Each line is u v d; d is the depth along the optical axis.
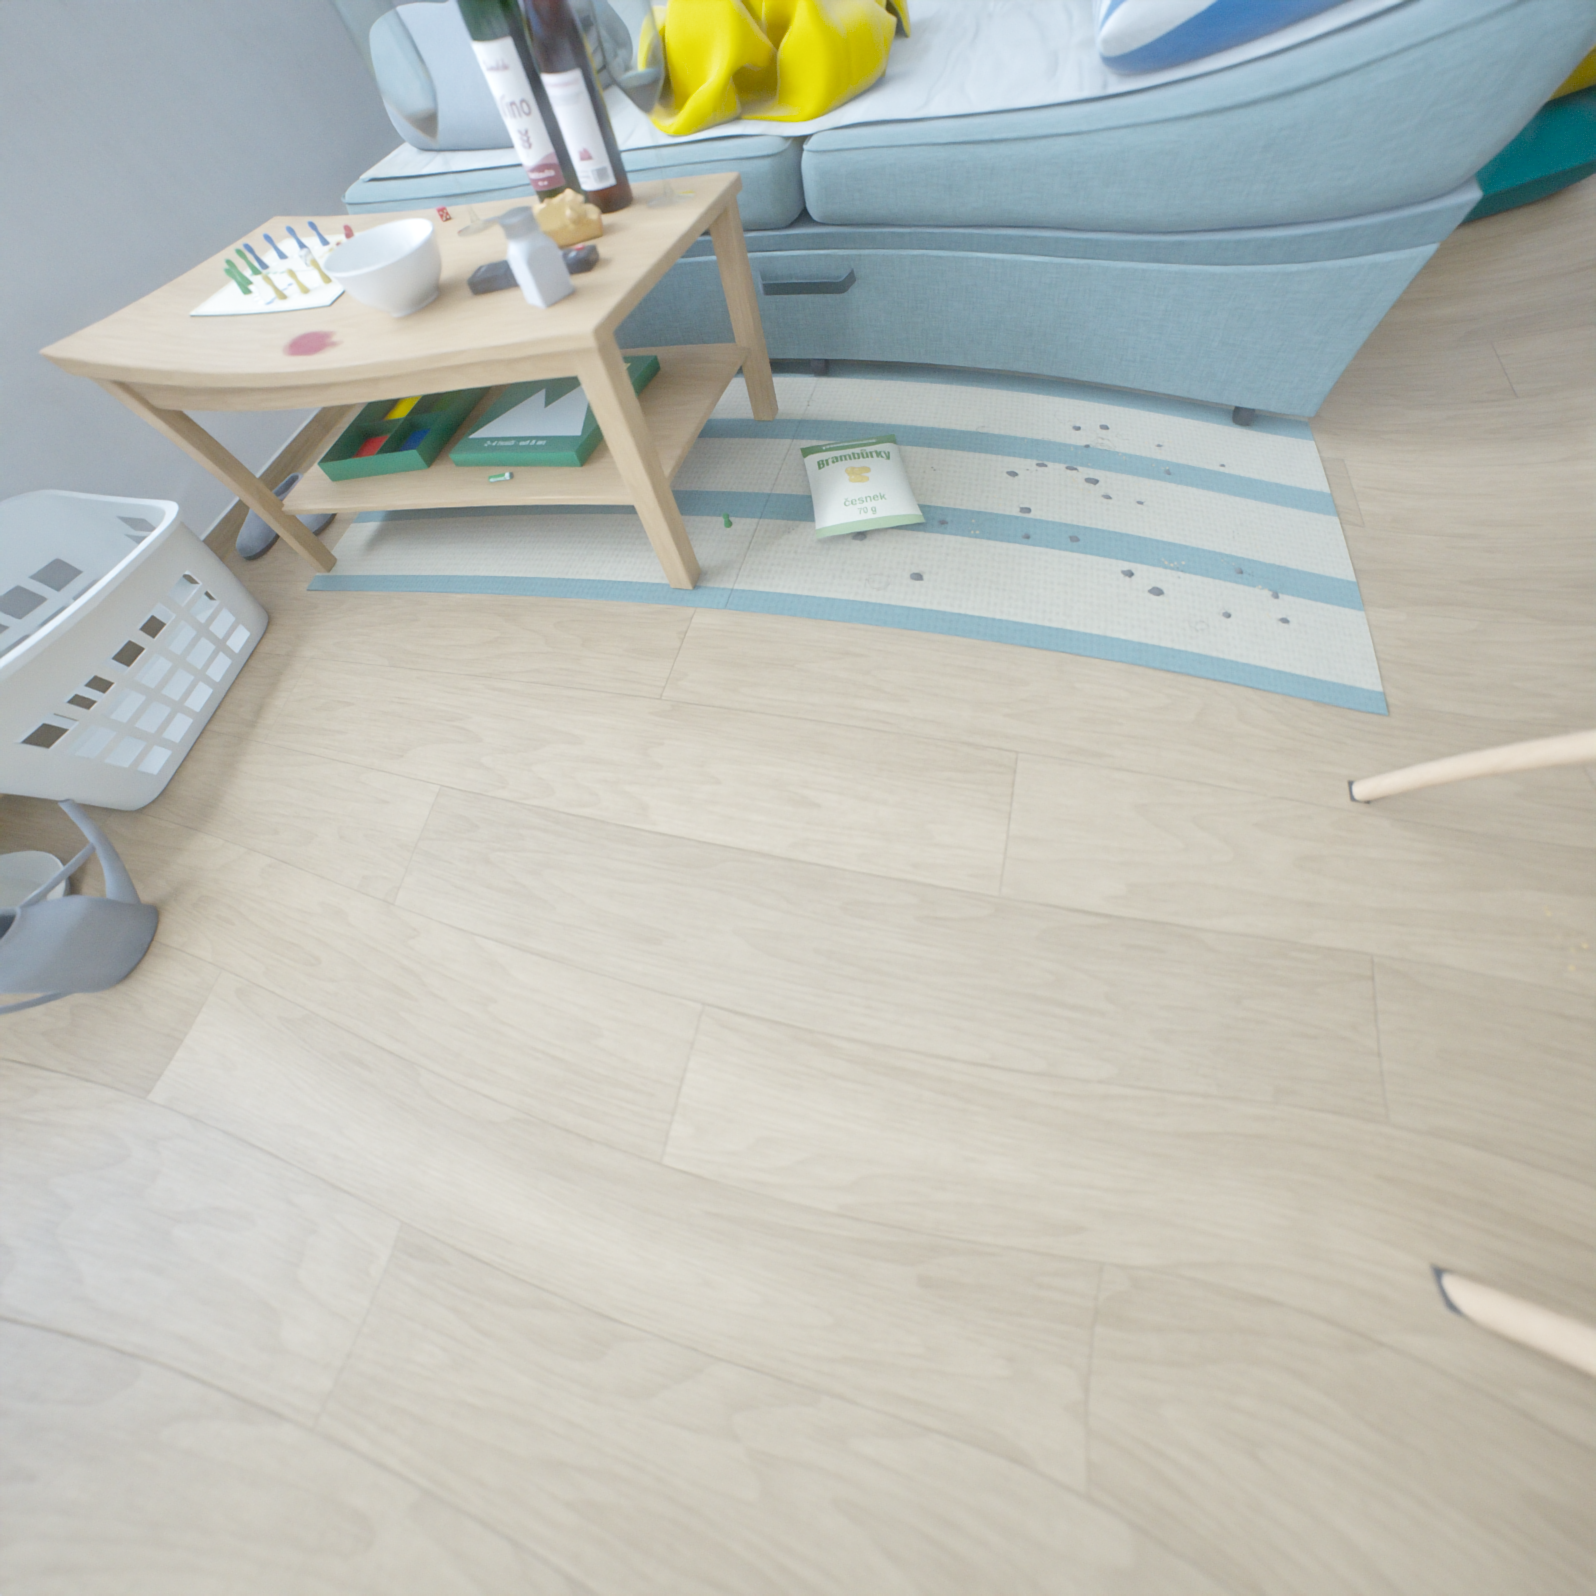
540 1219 0.636
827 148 0.814
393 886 0.842
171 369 0.733
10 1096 0.777
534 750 0.905
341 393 0.729
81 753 1.067
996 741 0.820
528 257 0.572
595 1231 0.626
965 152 0.780
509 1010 0.748
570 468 0.910
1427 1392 0.486
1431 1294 0.507
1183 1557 0.463
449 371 0.672
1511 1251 0.515
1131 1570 0.463
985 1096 0.646
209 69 1.206
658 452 0.893
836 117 0.842
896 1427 0.512
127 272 1.108
